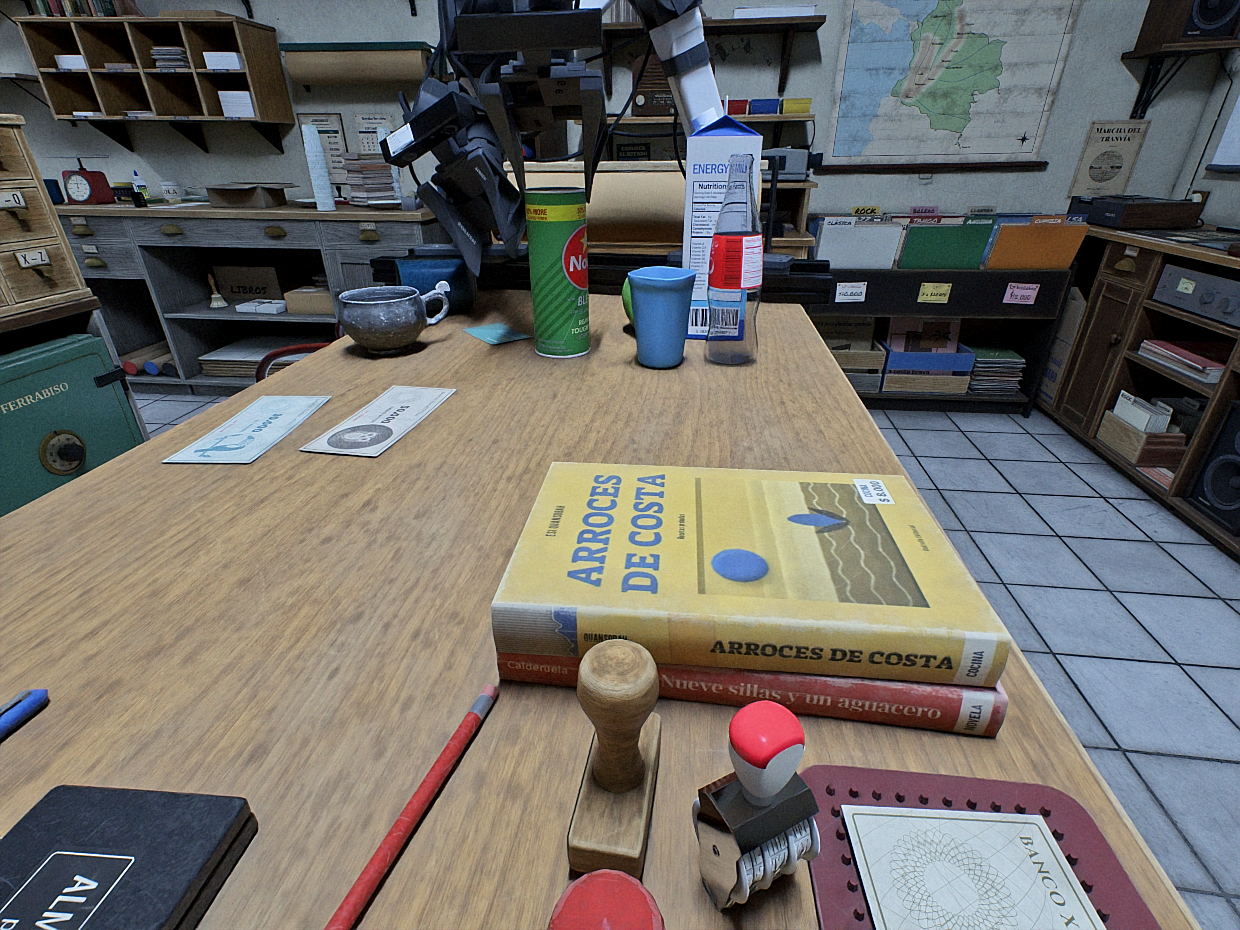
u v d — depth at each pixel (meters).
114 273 3.014
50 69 2.948
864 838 0.215
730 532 0.308
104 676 0.295
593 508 0.329
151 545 0.390
